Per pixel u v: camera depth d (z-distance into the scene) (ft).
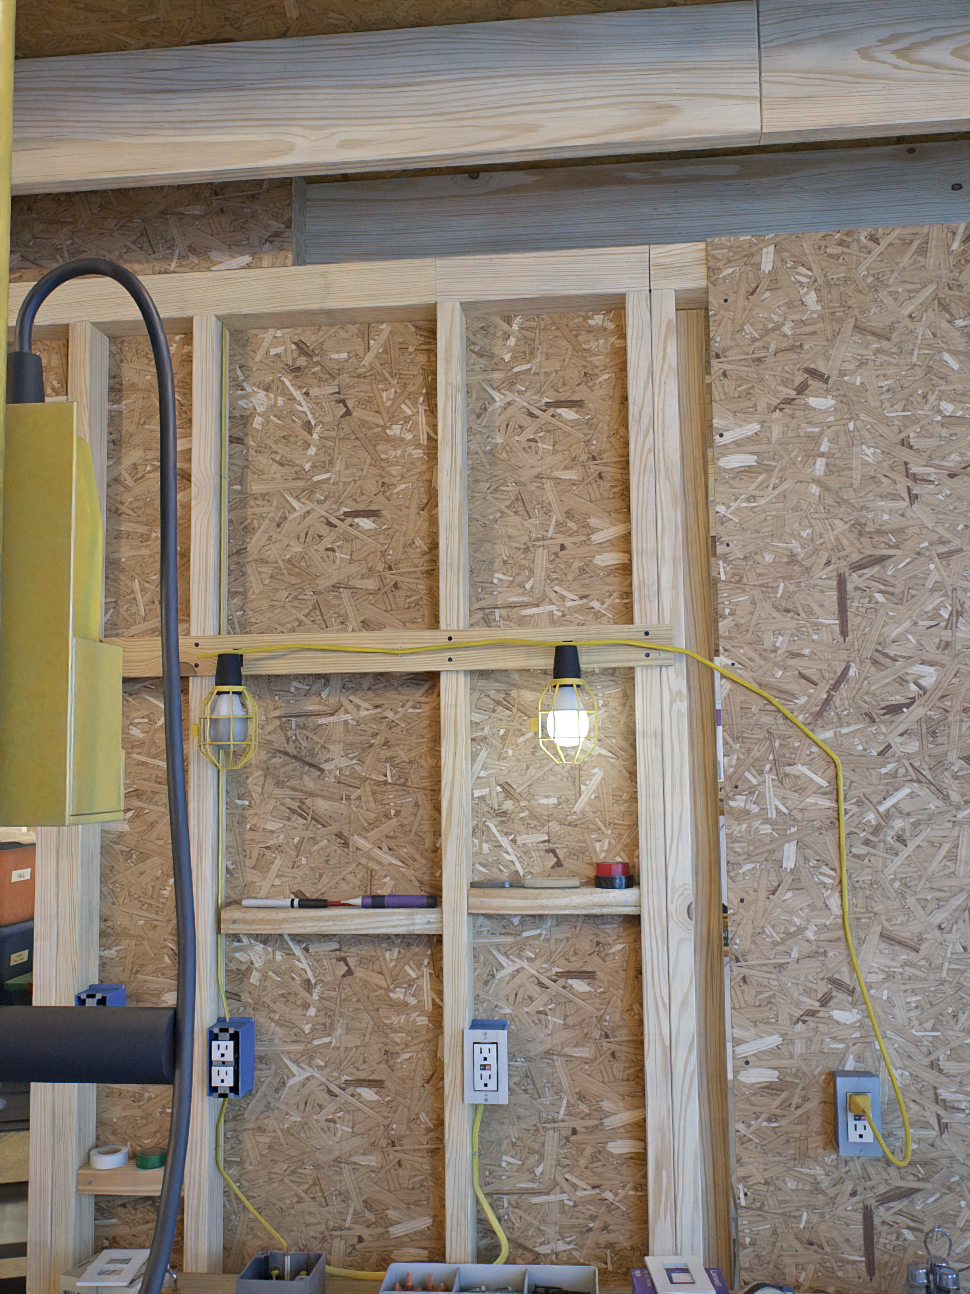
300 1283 5.515
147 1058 1.434
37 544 1.595
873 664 5.985
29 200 6.765
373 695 6.545
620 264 6.353
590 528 6.499
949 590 5.978
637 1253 6.129
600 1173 6.185
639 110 5.294
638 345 6.302
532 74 5.364
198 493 6.493
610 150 5.370
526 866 6.370
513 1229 6.207
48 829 6.411
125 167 5.538
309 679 6.593
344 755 6.532
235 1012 6.468
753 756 6.008
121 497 6.810
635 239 6.657
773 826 5.966
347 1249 6.289
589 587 6.470
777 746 6.000
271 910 6.268
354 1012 6.399
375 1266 6.265
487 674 6.487
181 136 5.522
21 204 6.768
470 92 5.388
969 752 5.896
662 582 6.174
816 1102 5.824
